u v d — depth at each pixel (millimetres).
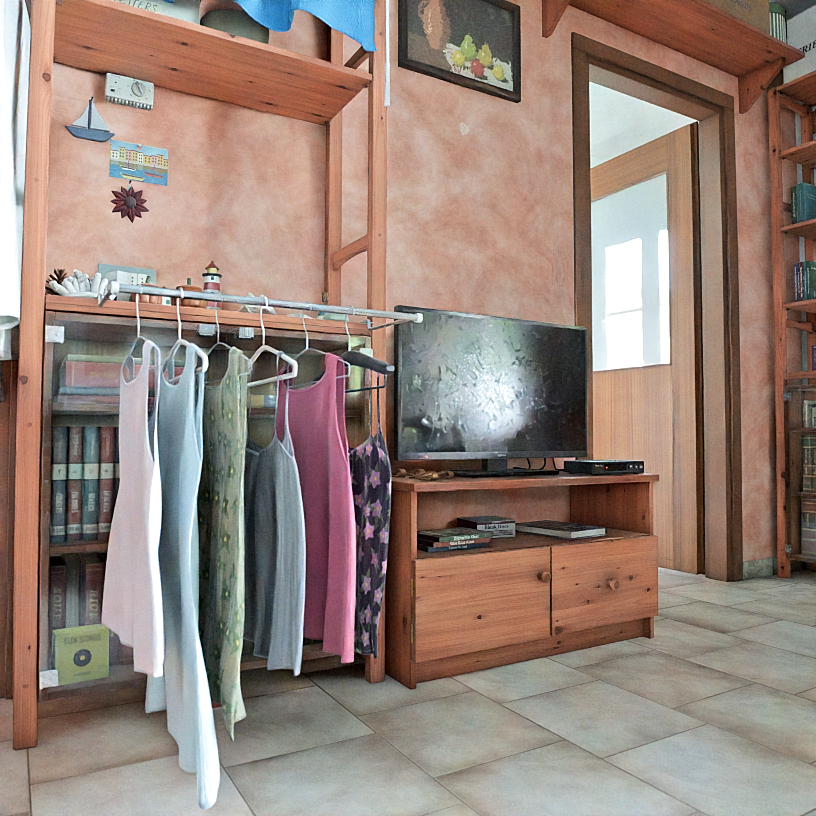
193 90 1880
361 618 1326
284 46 2062
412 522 1751
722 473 3051
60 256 1742
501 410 2112
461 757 1365
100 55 1699
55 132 1744
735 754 1370
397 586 1802
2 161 1177
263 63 1743
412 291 2260
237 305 1968
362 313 1491
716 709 1602
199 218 1921
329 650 1272
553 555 1954
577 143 2632
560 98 2615
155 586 1065
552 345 2230
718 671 1865
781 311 3132
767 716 1558
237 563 1177
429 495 2268
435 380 1989
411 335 1951
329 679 1809
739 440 3069
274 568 1314
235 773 1294
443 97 2345
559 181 2597
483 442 2072
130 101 1812
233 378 1215
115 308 1496
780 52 2956
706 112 3096
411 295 2257
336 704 1639
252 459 1411
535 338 2193
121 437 1357
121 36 1618
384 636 1794
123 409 1346
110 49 1673
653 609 2152
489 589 1839
